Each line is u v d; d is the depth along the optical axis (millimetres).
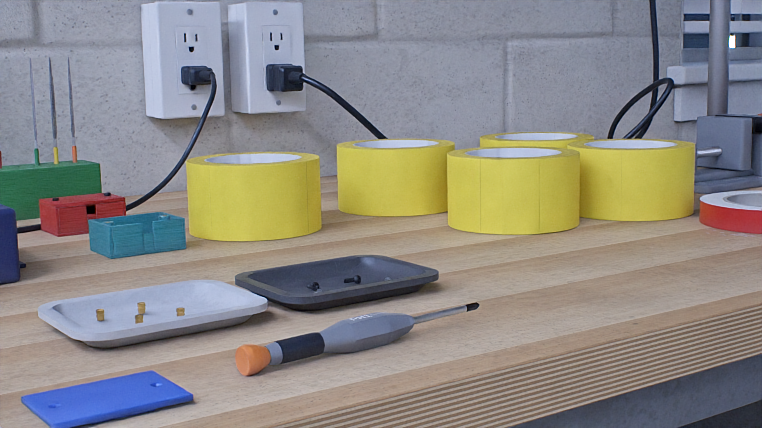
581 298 628
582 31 1468
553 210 844
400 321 541
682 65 1596
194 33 1090
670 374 567
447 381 480
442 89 1340
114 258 779
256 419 434
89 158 1089
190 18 1087
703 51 1886
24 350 542
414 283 635
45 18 1048
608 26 1496
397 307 615
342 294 606
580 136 1023
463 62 1355
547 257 750
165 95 1081
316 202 871
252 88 1137
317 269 685
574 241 808
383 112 1292
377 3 1274
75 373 501
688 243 791
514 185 834
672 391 628
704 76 1573
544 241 811
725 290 640
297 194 847
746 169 1084
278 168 834
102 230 785
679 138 1616
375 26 1274
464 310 573
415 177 940
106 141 1098
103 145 1096
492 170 837
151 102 1102
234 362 514
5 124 1037
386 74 1289
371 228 885
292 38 1158
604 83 1505
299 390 470
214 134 1167
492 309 606
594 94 1496
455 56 1346
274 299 607
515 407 504
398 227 887
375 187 942
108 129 1097
